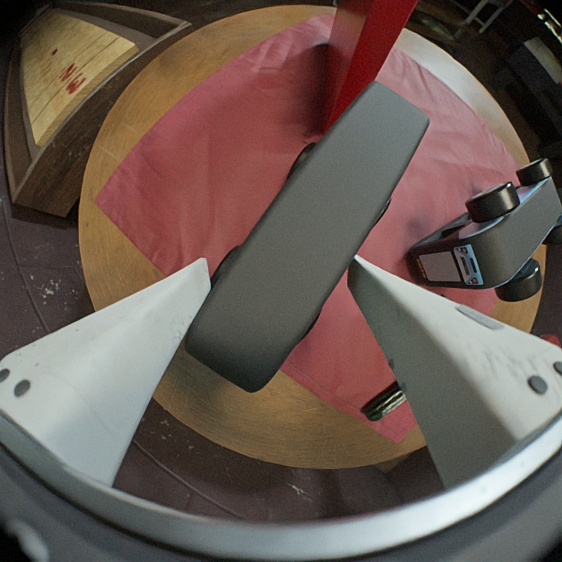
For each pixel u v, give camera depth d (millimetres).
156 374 52
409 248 184
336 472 787
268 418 181
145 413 384
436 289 186
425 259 156
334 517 481
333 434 184
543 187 97
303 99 177
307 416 182
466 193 187
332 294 181
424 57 184
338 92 114
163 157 171
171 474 303
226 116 173
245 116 174
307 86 176
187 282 78
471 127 187
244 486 409
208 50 170
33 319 264
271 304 78
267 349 78
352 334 182
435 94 184
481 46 1199
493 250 97
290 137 176
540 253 197
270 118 175
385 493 877
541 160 90
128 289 173
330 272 79
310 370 181
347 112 78
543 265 198
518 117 1218
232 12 1056
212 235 175
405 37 182
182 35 304
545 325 932
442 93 185
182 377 176
